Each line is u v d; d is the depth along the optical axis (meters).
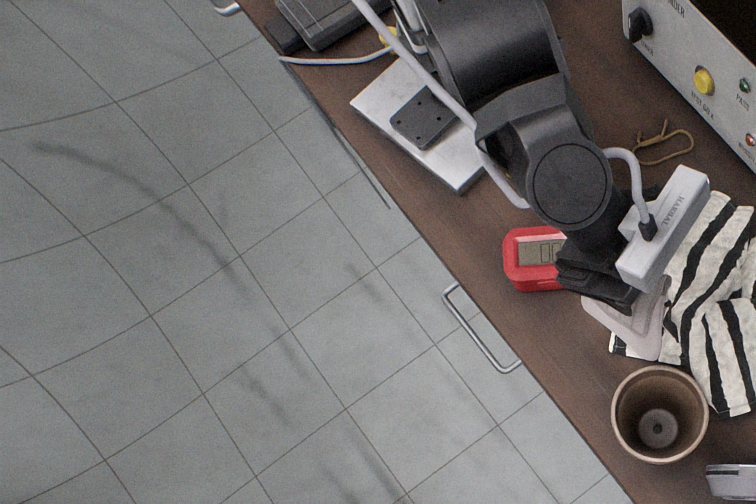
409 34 0.677
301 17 0.879
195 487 1.650
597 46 0.900
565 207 0.393
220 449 1.671
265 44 1.931
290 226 1.805
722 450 0.779
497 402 1.699
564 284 0.542
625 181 0.855
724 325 0.769
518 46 0.386
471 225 0.841
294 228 1.804
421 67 0.368
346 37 0.903
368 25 0.908
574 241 0.493
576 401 0.792
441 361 1.722
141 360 1.722
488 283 0.824
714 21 0.694
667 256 0.446
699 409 0.707
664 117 0.875
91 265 1.778
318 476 1.657
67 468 1.660
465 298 1.760
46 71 1.887
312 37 0.875
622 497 1.647
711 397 0.778
